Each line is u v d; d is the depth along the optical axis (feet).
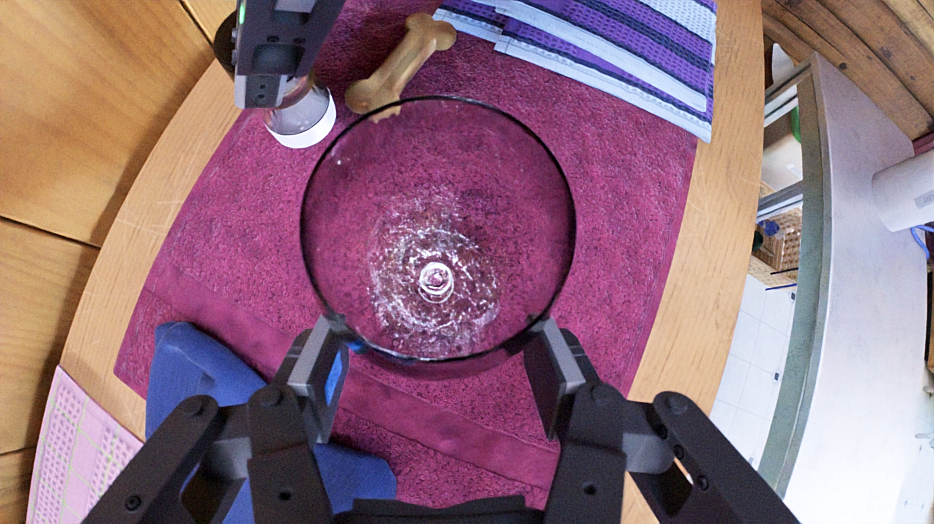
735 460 0.197
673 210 0.731
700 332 0.699
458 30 0.774
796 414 0.959
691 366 0.683
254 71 0.330
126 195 0.712
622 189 0.728
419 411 0.614
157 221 0.645
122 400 0.565
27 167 0.423
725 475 0.188
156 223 0.644
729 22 0.912
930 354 3.591
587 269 0.688
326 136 0.696
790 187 2.233
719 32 0.893
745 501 0.167
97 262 0.612
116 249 0.623
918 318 1.033
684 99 0.771
